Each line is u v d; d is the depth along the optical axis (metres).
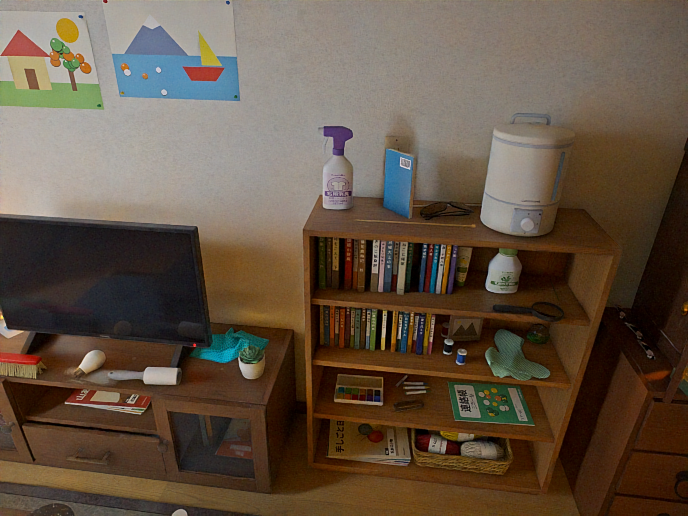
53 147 1.535
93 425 1.543
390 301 1.330
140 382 1.463
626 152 1.319
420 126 1.358
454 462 1.574
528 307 1.286
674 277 1.279
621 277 1.486
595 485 1.418
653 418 1.200
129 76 1.399
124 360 1.556
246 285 1.678
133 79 1.402
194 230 1.359
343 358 1.443
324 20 1.267
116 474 1.642
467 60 1.266
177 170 1.515
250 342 1.595
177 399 1.406
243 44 1.320
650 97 1.250
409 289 1.391
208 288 1.705
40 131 1.515
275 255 1.609
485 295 1.367
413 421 1.508
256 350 1.472
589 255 1.295
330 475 1.655
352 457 1.619
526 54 1.242
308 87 1.350
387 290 1.370
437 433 1.686
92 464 1.593
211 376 1.492
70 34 1.367
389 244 1.304
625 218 1.401
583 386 1.549
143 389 1.436
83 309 1.533
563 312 1.268
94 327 1.561
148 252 1.403
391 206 1.354
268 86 1.362
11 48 1.407
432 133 1.363
